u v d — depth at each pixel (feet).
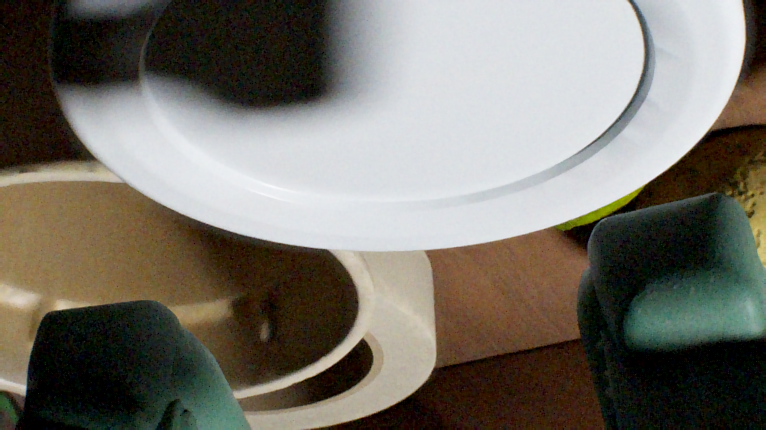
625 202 0.986
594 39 0.629
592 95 0.665
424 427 1.658
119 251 1.062
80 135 0.665
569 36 0.626
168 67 0.638
